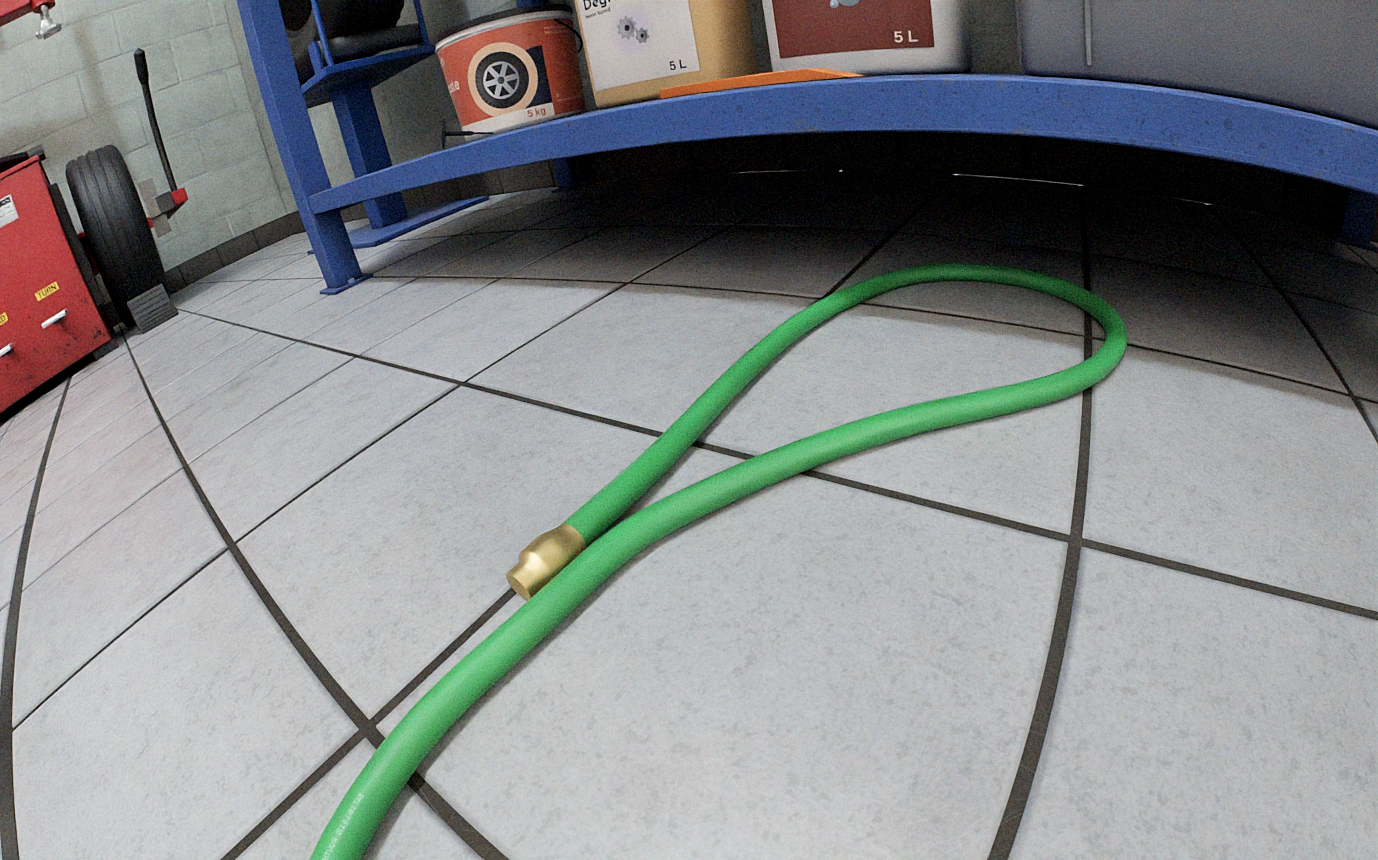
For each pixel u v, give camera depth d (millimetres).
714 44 553
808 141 887
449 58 695
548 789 151
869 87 269
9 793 130
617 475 280
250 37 583
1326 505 161
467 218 1139
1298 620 129
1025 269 422
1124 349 281
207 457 393
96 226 1103
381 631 214
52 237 917
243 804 146
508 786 153
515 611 215
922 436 264
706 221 691
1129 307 341
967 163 758
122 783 147
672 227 694
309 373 505
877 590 195
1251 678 122
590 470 287
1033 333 330
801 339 371
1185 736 118
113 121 1508
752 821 135
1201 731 117
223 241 2094
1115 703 135
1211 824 94
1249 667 125
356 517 286
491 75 696
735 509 245
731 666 180
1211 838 91
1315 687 108
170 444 439
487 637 189
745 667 179
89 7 1217
